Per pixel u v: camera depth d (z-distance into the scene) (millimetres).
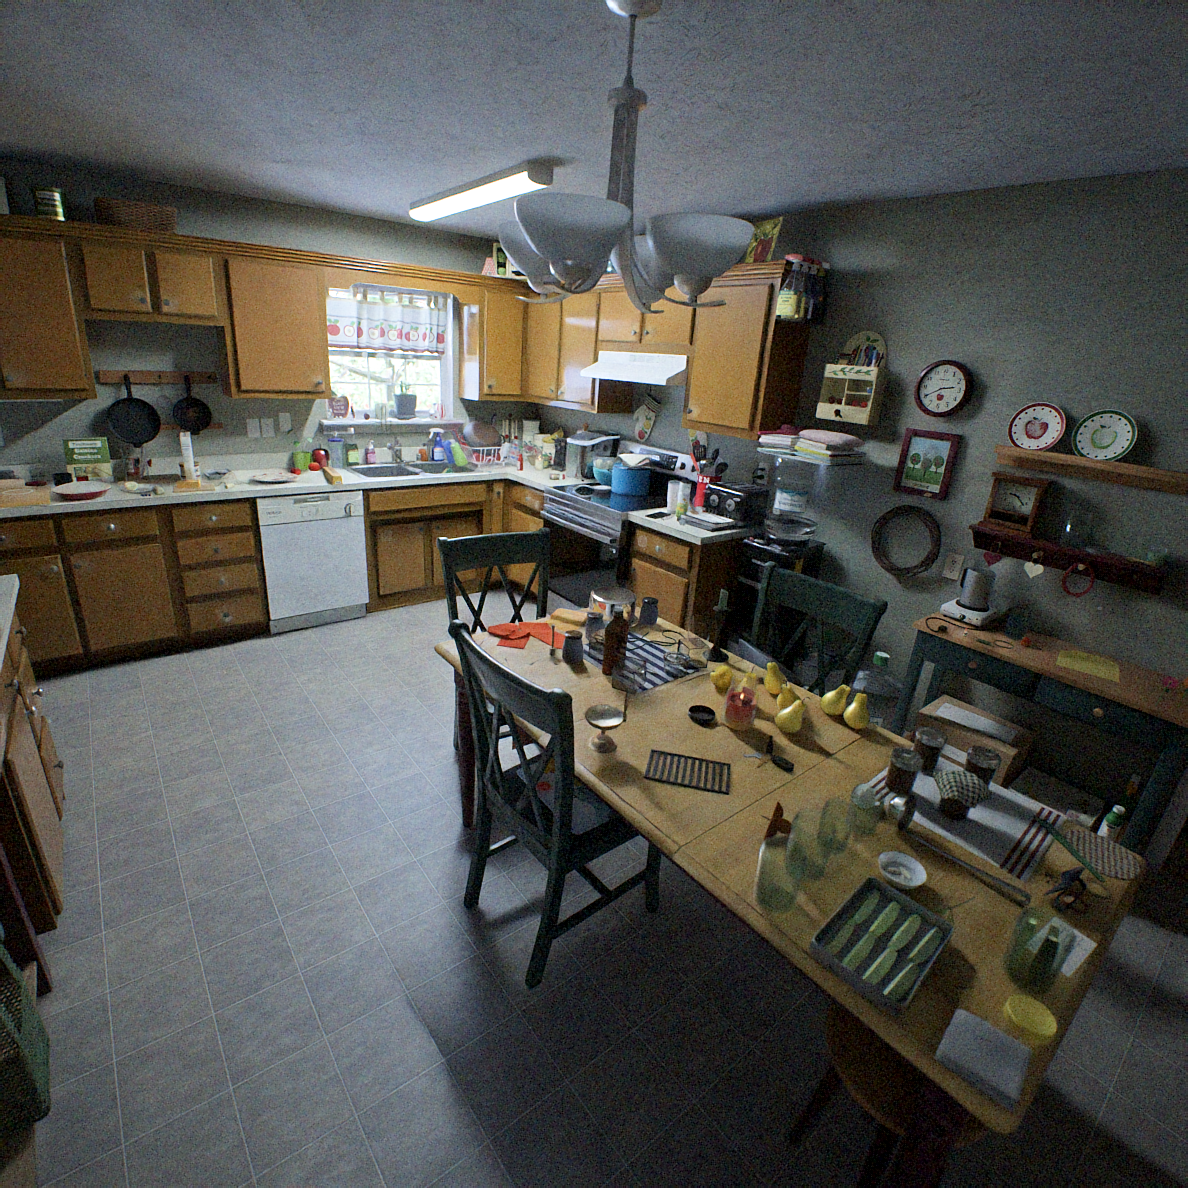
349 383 4193
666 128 2082
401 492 3920
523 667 1981
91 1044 1494
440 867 2151
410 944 1856
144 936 1797
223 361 3498
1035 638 2452
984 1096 844
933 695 2841
